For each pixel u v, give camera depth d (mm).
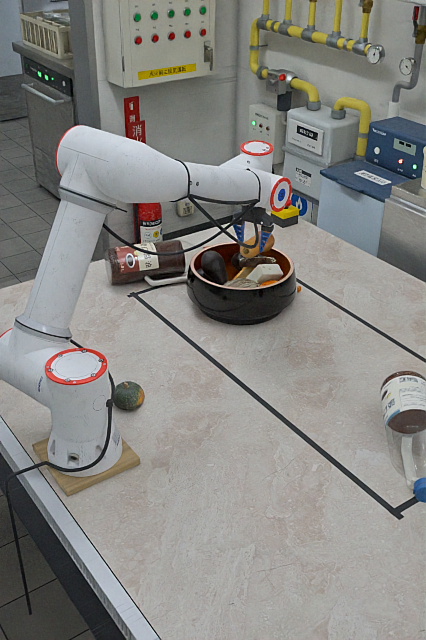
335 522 1357
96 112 3296
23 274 3652
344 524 1353
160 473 1462
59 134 4085
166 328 1916
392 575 1257
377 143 2668
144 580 1244
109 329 1909
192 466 1479
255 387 1704
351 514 1374
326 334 1899
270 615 1188
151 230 3548
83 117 3378
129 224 3675
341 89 3096
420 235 2204
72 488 1402
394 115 2800
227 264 2116
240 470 1471
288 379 1732
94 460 1420
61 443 1415
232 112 3739
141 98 3400
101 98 3283
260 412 1627
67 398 1347
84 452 1411
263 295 1867
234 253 2107
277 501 1401
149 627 1171
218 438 1552
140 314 1974
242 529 1341
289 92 3257
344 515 1372
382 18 2810
